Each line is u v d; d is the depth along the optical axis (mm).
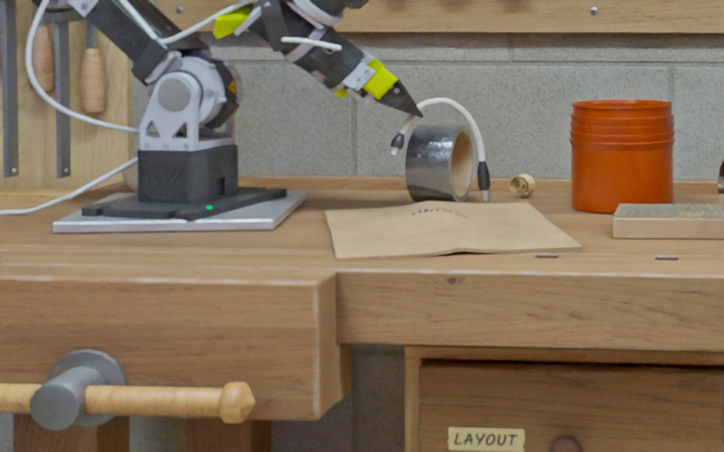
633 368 1262
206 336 1147
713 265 1200
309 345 1139
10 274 1168
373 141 1812
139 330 1152
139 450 1859
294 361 1141
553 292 1172
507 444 1265
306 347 1140
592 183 1486
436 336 1183
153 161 1437
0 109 1836
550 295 1172
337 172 1818
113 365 1149
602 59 1780
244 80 1825
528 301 1174
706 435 1248
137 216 1387
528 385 1261
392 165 1811
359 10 1788
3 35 1722
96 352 1152
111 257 1242
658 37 1772
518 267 1191
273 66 1820
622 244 1302
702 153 1773
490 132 1797
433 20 1780
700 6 1748
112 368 1149
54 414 1103
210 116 1439
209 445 1687
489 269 1183
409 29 1783
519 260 1223
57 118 1720
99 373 1147
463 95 1799
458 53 1797
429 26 1781
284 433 1839
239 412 1099
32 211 1476
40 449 1304
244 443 1683
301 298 1138
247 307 1143
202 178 1431
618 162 1475
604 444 1257
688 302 1162
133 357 1154
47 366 1161
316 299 1139
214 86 1431
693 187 1751
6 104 1725
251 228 1378
